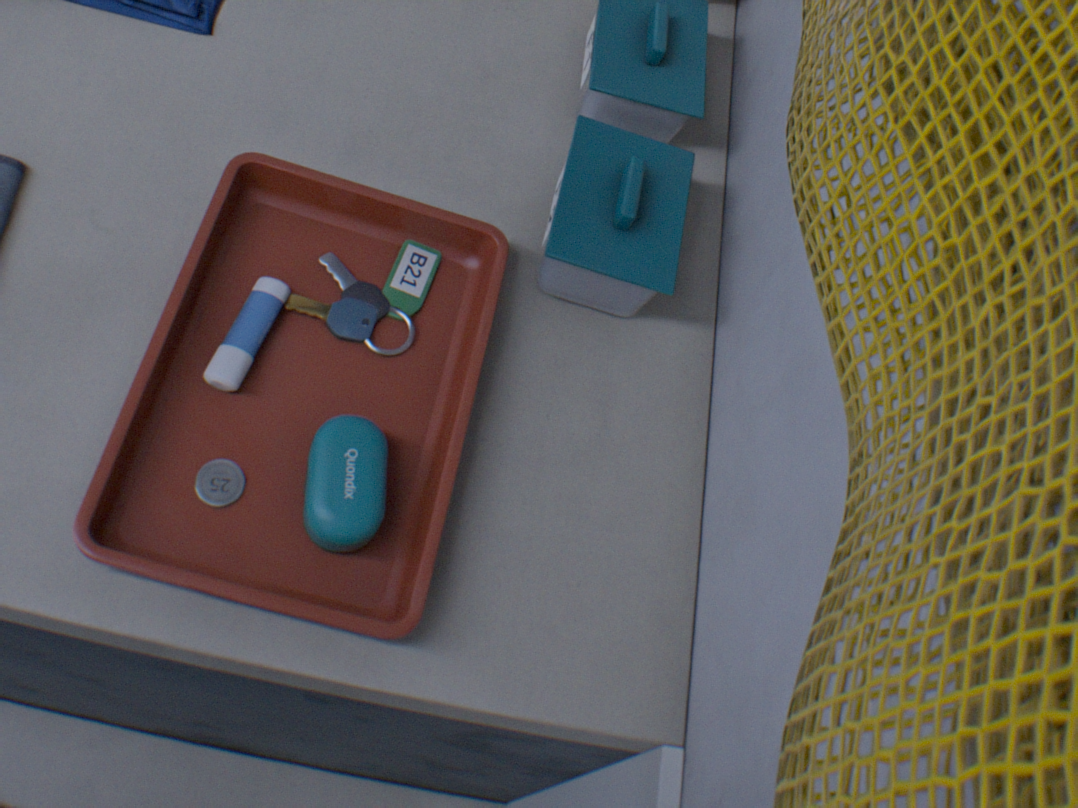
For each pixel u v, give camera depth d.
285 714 0.639
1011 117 0.241
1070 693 0.227
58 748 0.748
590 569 0.621
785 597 0.530
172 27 0.742
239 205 0.678
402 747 0.677
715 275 0.761
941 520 0.218
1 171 0.636
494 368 0.674
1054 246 0.238
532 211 0.747
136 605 0.541
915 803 0.179
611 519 0.642
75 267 0.631
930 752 0.212
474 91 0.789
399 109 0.761
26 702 0.752
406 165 0.738
